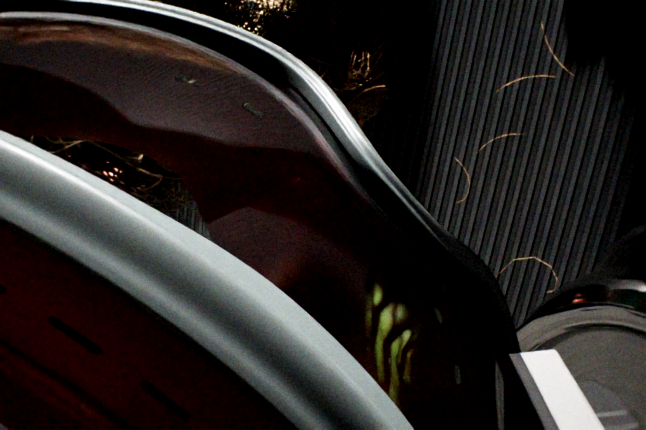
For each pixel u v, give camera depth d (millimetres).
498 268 427
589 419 103
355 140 143
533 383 115
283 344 97
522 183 410
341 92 327
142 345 97
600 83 379
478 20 403
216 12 333
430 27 417
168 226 97
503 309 161
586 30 376
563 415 105
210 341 96
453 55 414
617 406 114
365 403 99
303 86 149
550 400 109
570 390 111
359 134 143
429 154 433
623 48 369
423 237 144
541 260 413
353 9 411
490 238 425
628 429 108
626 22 366
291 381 97
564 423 103
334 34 369
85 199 95
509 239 420
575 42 381
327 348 100
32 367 100
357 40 368
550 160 400
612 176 385
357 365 103
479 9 402
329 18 367
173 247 95
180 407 100
